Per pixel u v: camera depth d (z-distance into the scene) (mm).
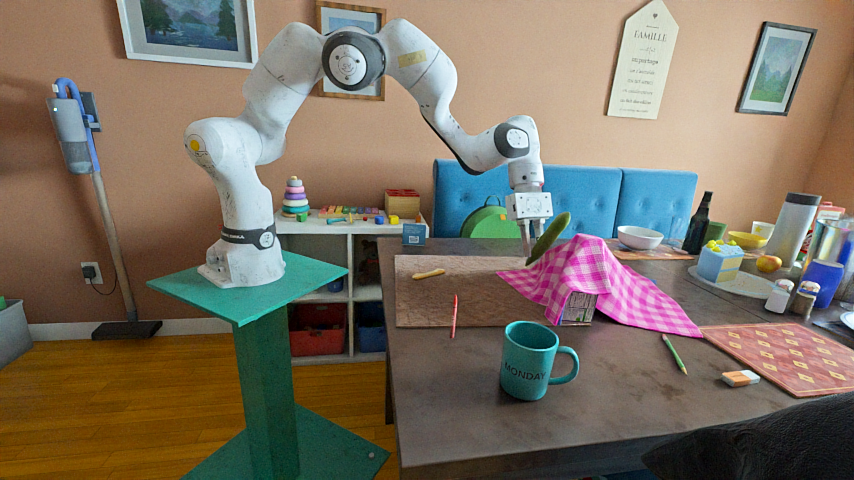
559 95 1844
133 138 1563
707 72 1950
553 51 1766
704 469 286
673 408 551
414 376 584
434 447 458
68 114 1367
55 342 1758
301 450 1266
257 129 806
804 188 2333
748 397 585
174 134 1586
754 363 669
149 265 1750
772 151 2199
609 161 2019
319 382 1614
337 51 648
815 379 634
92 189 1598
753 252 1362
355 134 1725
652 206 1757
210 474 1161
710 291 992
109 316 1796
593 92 1871
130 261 1728
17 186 1542
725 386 608
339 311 1964
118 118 1529
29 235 1612
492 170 1584
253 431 1053
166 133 1580
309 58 703
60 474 1140
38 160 1525
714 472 279
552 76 1805
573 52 1785
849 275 958
